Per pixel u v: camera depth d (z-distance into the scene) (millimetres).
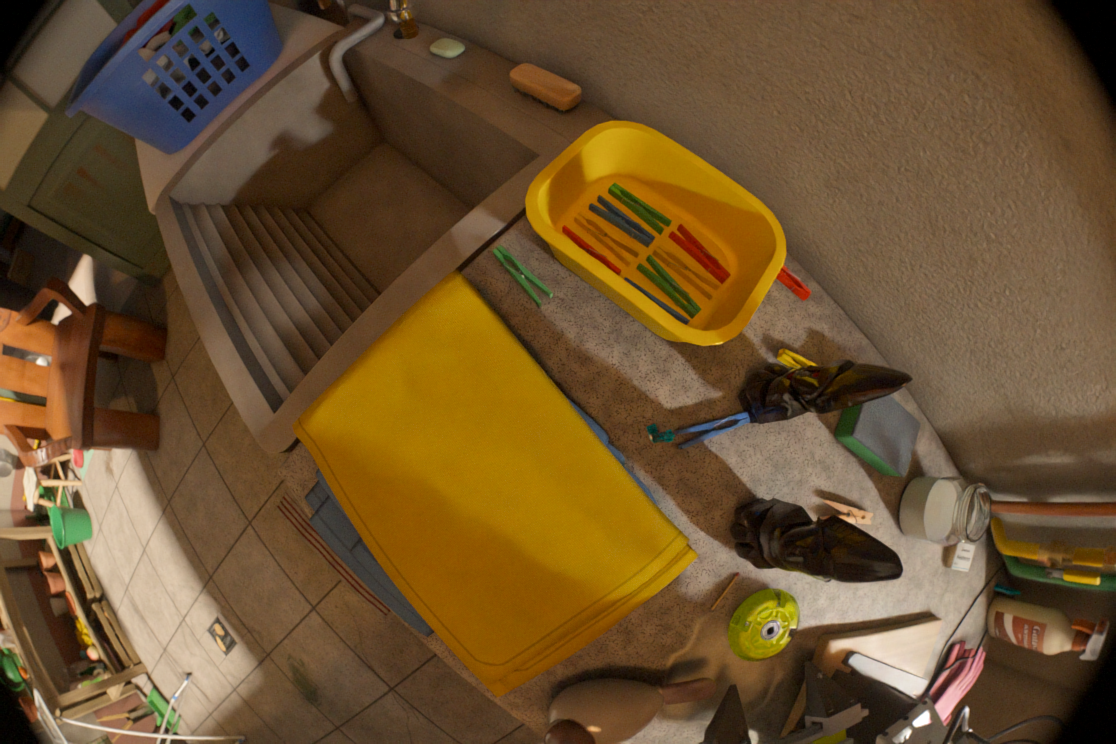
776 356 352
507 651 267
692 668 300
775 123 265
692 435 341
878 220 250
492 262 375
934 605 288
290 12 532
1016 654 279
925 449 328
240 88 462
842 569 186
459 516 289
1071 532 146
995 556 289
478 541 285
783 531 255
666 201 378
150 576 1094
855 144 217
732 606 310
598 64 354
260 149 529
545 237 303
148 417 1158
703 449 339
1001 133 102
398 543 288
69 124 445
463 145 510
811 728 211
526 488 289
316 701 1018
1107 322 75
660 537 274
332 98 568
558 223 374
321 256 644
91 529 1113
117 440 970
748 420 332
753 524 288
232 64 405
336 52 445
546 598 274
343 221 721
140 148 481
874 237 266
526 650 266
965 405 271
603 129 323
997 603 258
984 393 238
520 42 396
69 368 852
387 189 731
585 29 317
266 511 1161
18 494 802
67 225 709
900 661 263
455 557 284
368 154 748
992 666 367
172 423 1226
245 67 468
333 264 648
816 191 287
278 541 1141
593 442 291
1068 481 149
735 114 290
